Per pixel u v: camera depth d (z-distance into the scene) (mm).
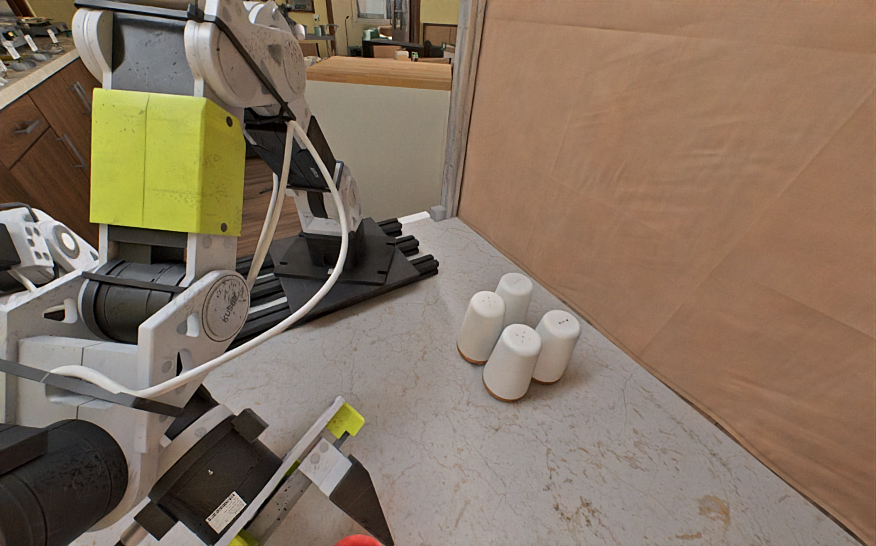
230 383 386
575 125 419
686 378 397
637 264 406
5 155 1072
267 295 487
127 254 182
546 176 485
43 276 298
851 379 275
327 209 415
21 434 125
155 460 161
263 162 2900
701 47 293
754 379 338
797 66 247
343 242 226
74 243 331
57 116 1499
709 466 345
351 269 496
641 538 293
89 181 1586
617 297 444
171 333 155
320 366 411
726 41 278
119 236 179
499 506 306
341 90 1554
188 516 175
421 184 1865
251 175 2676
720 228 319
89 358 150
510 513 302
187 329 178
